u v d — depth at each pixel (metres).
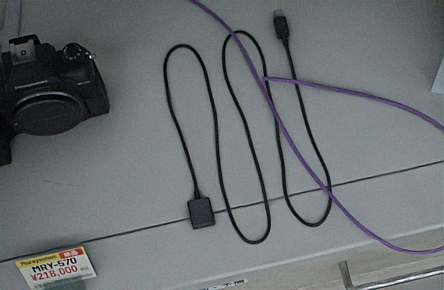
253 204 0.765
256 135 0.782
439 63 0.801
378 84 0.795
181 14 0.816
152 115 0.787
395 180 0.769
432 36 0.809
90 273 0.737
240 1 0.819
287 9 0.817
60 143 0.780
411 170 0.772
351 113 0.787
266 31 0.810
